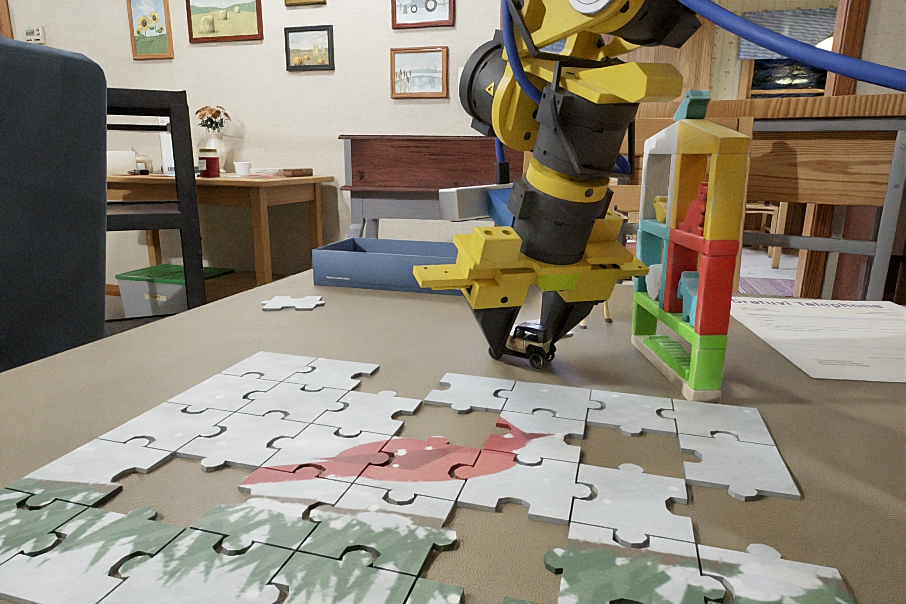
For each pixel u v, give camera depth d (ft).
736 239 1.276
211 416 1.256
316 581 0.779
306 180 8.950
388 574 0.793
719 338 1.332
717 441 1.174
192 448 1.121
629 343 1.808
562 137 1.226
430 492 0.985
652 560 0.827
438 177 6.709
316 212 9.628
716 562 0.825
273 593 0.757
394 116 9.253
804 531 0.911
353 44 9.190
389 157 6.700
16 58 2.625
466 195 1.536
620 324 2.009
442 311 2.145
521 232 1.415
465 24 8.600
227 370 1.519
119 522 0.896
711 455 1.119
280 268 10.556
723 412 1.307
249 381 1.448
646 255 1.717
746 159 1.234
